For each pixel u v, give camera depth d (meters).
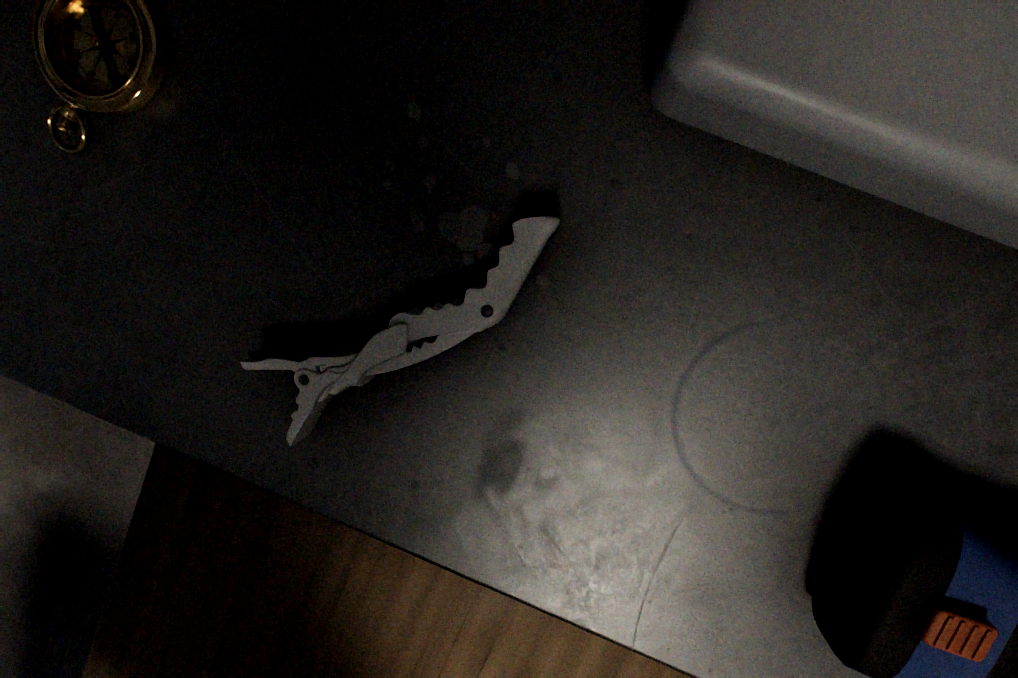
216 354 0.204
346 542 0.268
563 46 0.173
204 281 0.200
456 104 0.179
